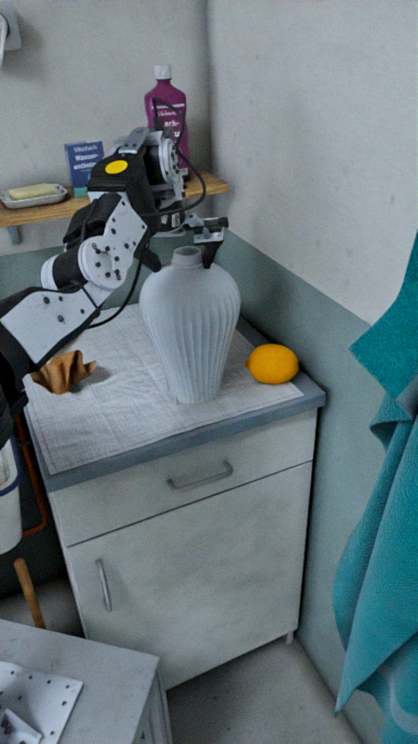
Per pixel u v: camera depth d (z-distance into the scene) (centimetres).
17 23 93.9
